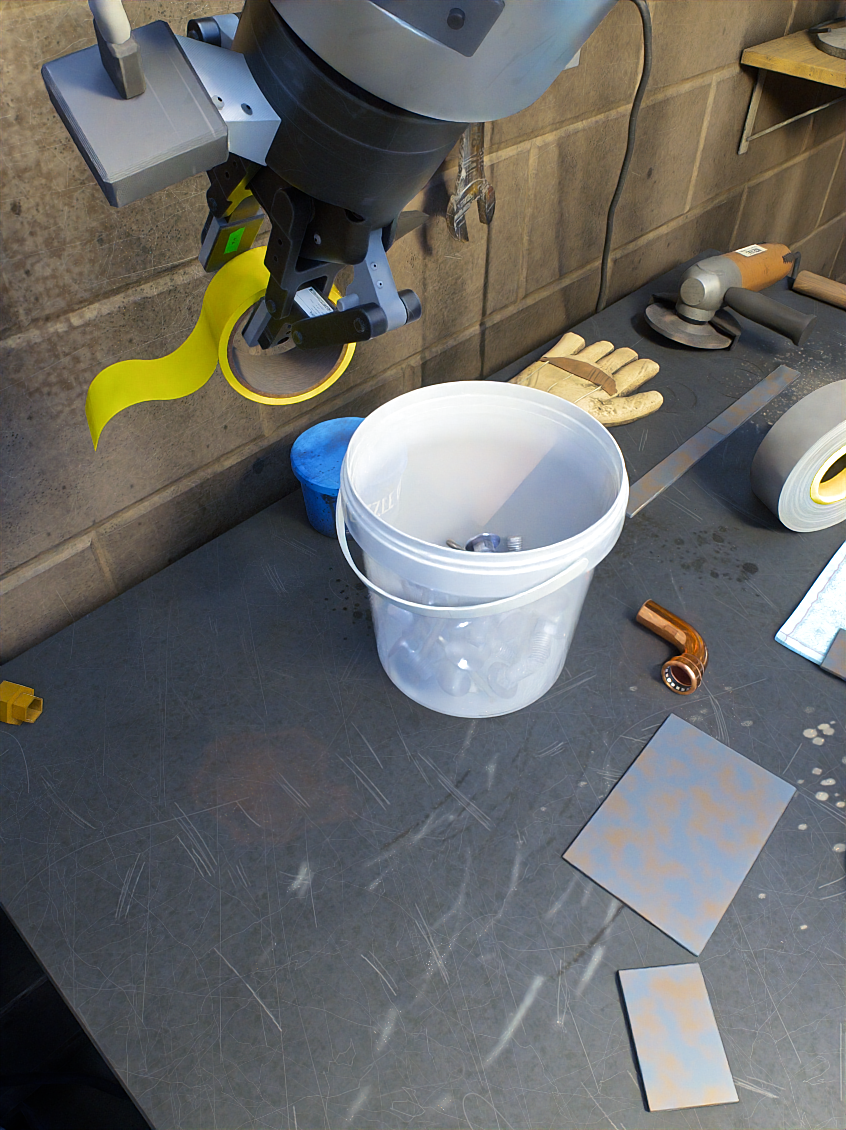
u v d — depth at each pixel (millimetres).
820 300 1113
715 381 971
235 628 695
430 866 550
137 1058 465
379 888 538
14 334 612
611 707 642
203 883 539
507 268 1014
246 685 653
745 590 731
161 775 595
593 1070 464
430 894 536
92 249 620
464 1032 478
